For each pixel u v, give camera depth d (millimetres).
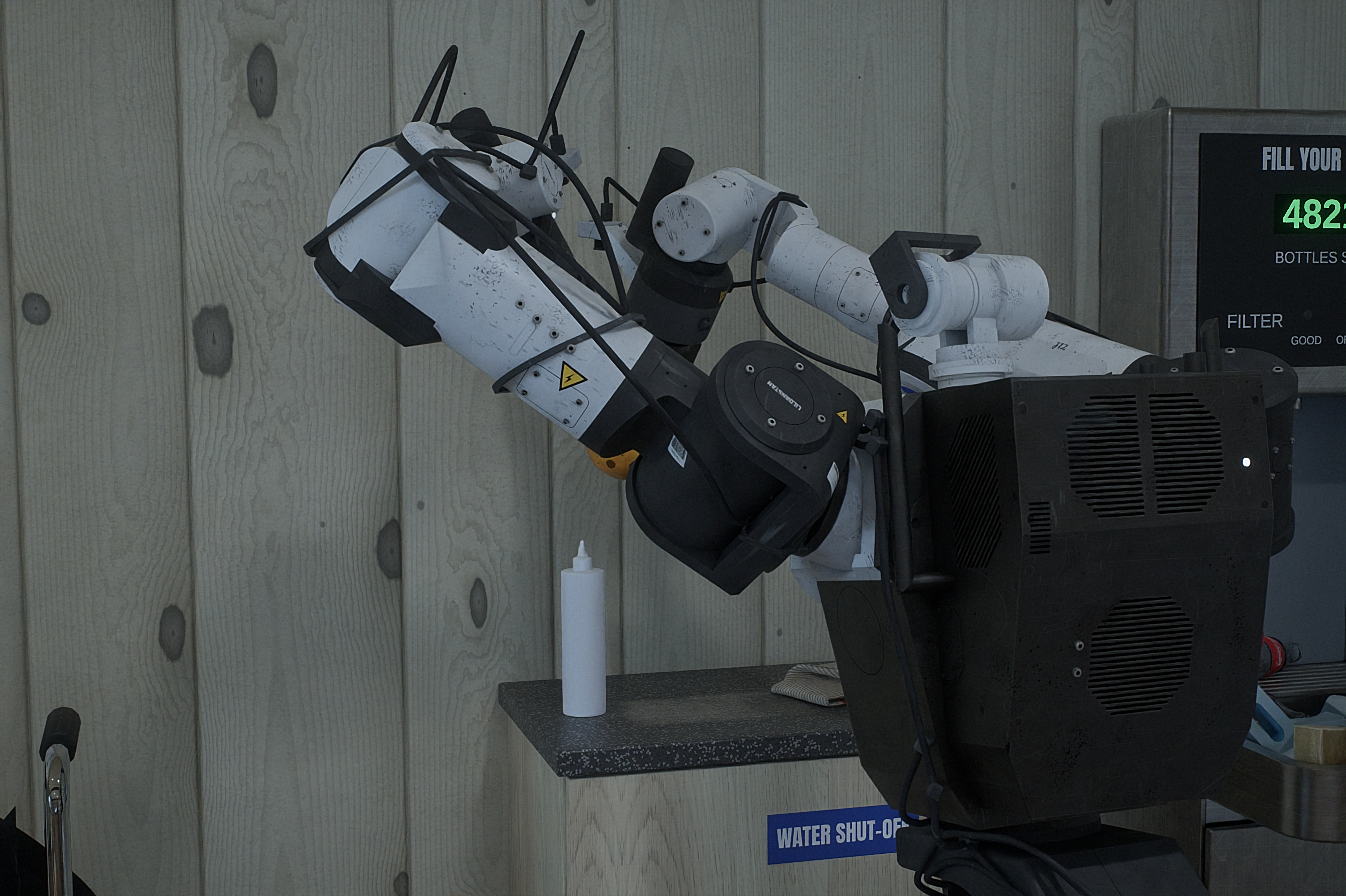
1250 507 1204
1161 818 2034
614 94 2008
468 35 1959
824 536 1259
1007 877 1233
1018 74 2133
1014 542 1146
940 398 1225
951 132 2116
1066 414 1156
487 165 1285
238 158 1905
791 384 1211
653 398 1157
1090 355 1494
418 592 1993
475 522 2003
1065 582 1157
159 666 1925
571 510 2031
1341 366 2107
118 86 1868
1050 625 1159
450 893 2030
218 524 1929
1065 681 1171
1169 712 1208
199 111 1891
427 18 1946
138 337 1893
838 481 1254
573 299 1225
